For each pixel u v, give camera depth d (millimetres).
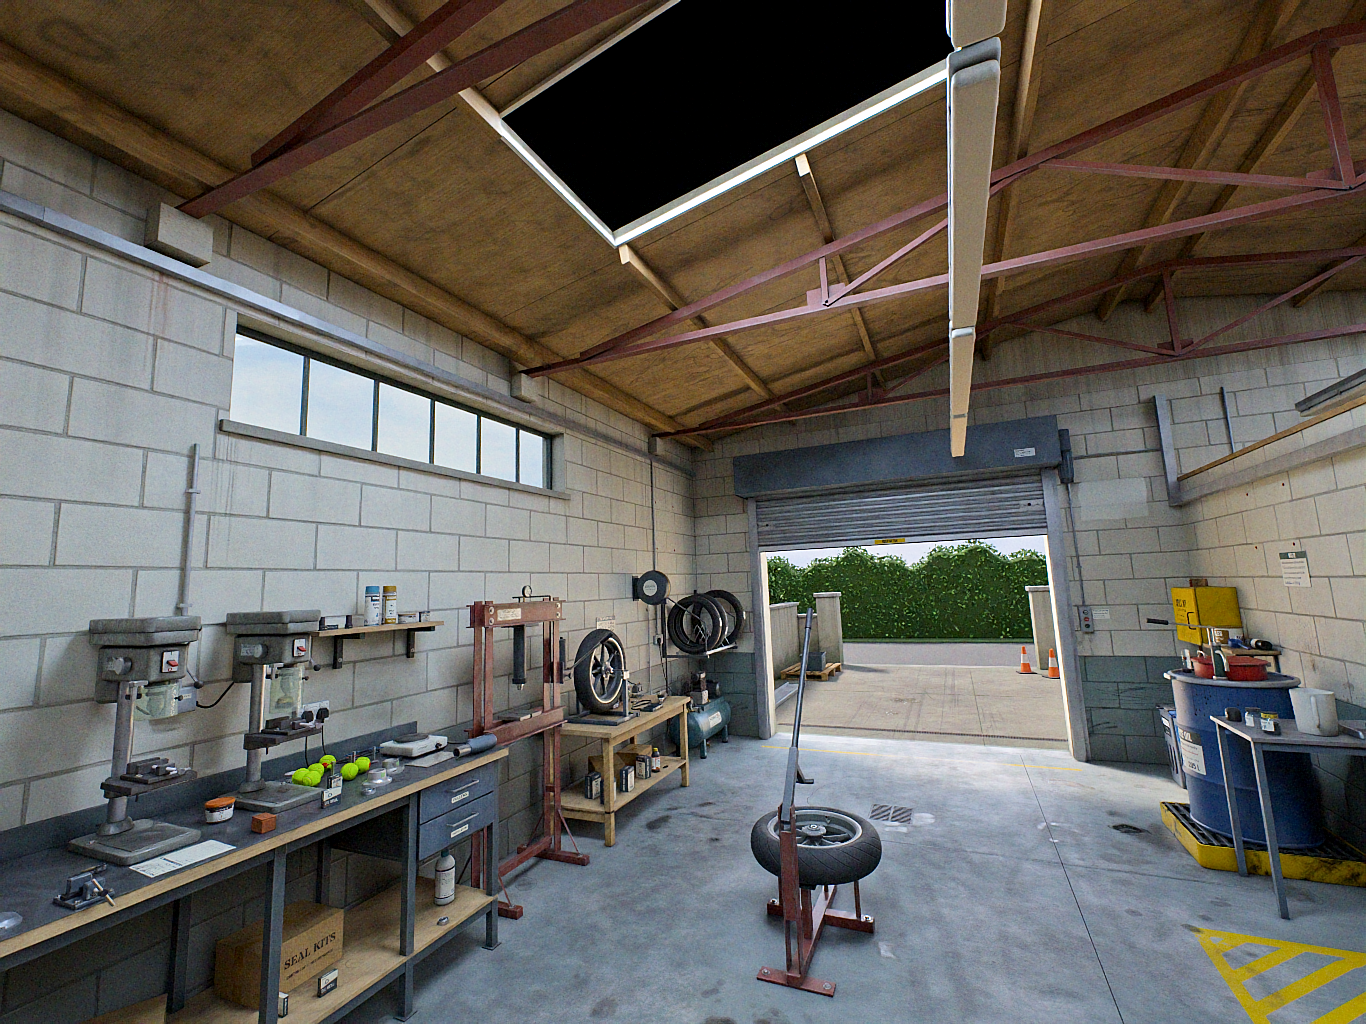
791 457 6207
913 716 7139
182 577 2309
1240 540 4166
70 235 2083
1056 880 3204
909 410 6188
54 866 1762
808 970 2540
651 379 5050
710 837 3924
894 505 6098
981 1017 2231
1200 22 2639
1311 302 4966
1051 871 3303
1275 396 4995
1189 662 3785
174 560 2291
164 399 2309
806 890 2702
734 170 2997
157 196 2349
